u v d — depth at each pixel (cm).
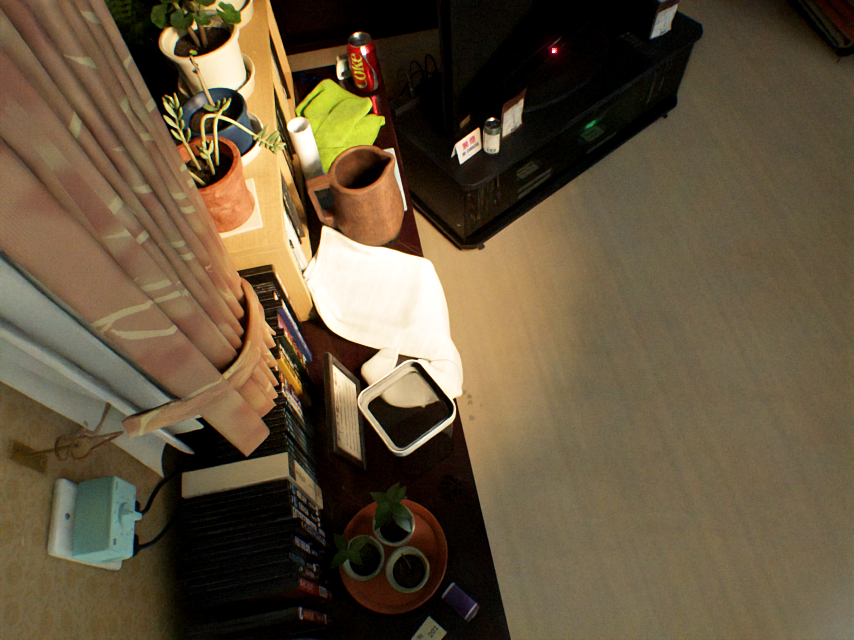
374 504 89.7
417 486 92.5
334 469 94.7
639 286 190.8
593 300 189.4
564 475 163.3
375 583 85.7
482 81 162.6
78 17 38.9
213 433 78.8
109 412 62.0
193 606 68.5
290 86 138.1
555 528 156.7
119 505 57.7
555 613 146.8
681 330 182.1
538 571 151.9
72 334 52.9
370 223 106.1
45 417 56.3
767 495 156.7
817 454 161.0
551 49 181.6
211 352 59.3
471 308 191.1
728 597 145.6
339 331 105.5
